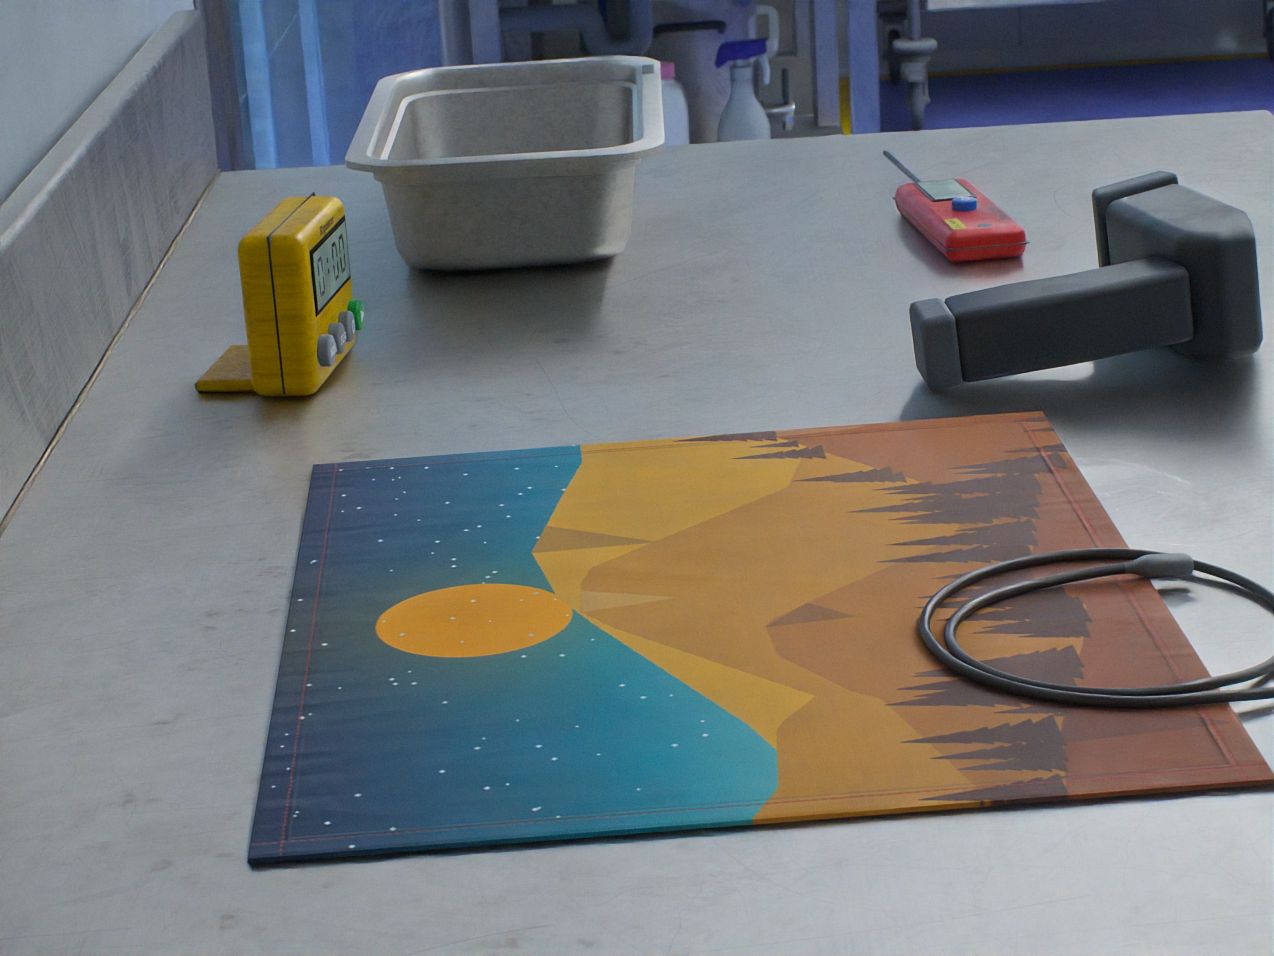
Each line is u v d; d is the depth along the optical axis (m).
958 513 1.072
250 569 1.067
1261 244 1.427
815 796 0.846
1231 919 0.764
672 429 1.198
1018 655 0.938
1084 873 0.794
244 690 0.956
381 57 3.914
